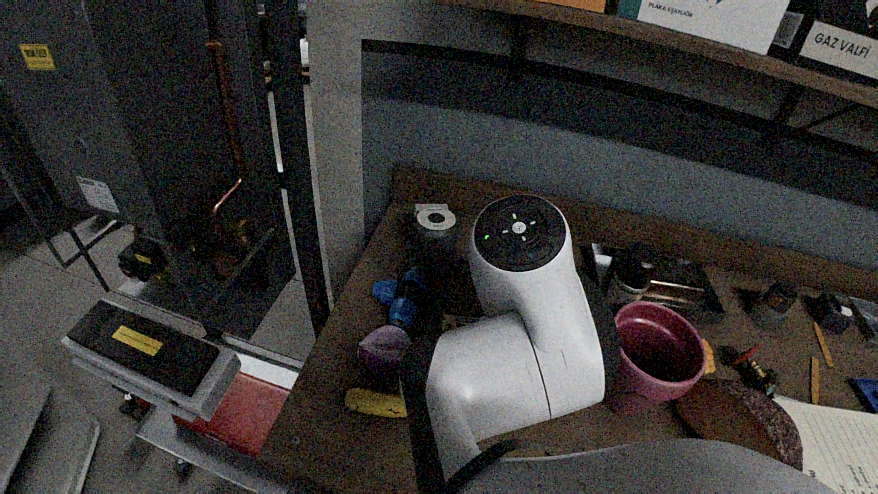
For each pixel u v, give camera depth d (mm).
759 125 600
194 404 569
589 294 289
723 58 394
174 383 573
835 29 366
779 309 608
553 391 262
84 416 1084
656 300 682
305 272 855
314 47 723
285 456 428
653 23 446
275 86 593
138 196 489
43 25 347
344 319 610
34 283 1617
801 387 532
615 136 695
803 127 518
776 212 687
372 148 839
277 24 527
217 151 625
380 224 808
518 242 272
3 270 1654
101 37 359
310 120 3366
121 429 1157
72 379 1266
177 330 675
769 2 378
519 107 711
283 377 1122
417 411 231
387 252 743
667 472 94
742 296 708
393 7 646
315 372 529
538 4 419
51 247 573
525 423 276
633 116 663
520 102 704
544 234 271
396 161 845
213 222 672
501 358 273
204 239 696
